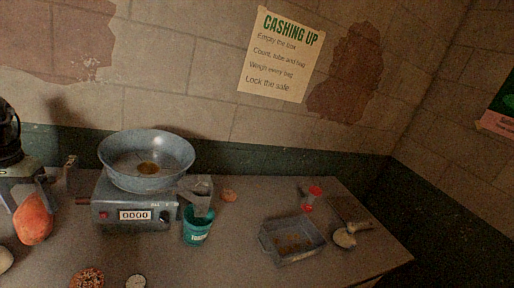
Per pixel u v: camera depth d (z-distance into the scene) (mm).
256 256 641
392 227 1356
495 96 933
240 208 814
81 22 542
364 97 1071
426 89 1237
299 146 1068
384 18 889
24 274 397
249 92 836
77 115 650
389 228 1374
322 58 878
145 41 628
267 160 1037
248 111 875
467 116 1039
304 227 796
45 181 445
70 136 670
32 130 616
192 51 693
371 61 977
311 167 1177
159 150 630
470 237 968
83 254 481
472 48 1030
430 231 1144
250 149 970
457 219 1032
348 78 976
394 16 902
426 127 1231
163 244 583
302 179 1143
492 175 921
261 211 833
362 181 1447
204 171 938
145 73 671
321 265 674
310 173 1198
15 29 490
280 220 744
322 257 705
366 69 989
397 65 1051
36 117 605
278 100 901
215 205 789
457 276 990
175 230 638
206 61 724
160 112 750
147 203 469
